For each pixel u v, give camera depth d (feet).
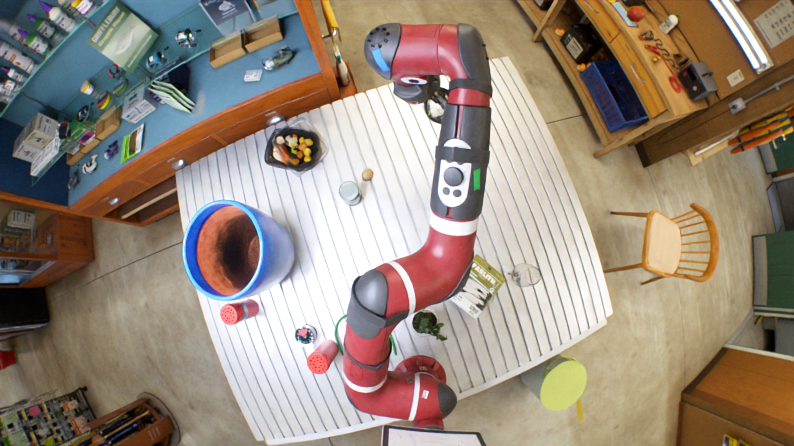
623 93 5.711
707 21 2.613
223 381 5.592
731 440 2.665
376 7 7.064
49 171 2.861
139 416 4.522
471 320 3.375
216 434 5.336
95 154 3.449
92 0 1.255
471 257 1.709
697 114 3.944
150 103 3.352
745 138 3.167
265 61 3.427
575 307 3.372
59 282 5.860
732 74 2.593
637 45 3.643
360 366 1.711
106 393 5.325
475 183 1.448
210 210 2.492
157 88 2.979
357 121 3.761
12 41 1.131
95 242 6.092
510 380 5.601
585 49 5.416
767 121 2.842
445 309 3.437
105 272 5.956
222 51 3.636
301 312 3.399
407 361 3.273
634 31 3.704
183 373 5.588
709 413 3.834
